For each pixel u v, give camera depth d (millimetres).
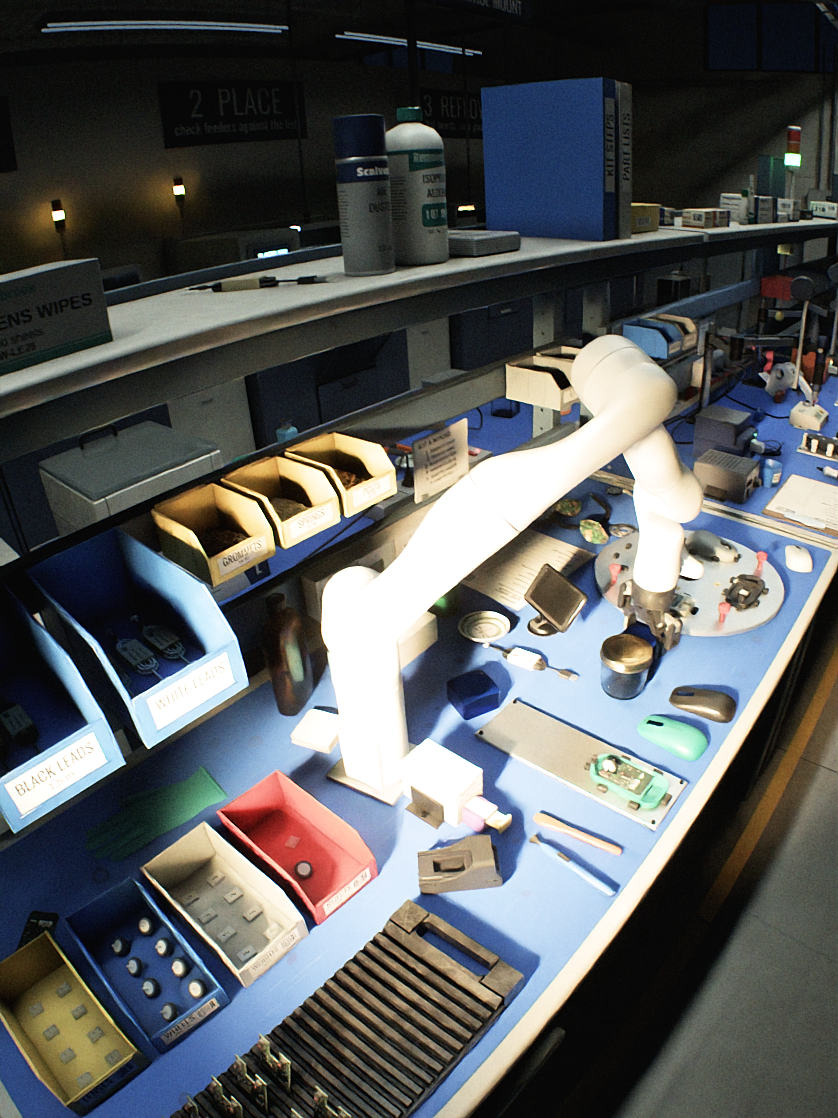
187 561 902
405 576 796
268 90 4202
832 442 1941
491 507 759
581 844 879
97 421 574
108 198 3711
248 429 4135
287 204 4704
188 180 4063
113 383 574
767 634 1238
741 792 1862
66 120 3314
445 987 688
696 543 1438
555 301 1593
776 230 1800
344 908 814
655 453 859
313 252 1024
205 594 751
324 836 911
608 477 1888
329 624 823
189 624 827
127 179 3753
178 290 869
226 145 4161
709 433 1902
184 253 3921
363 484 1030
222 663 743
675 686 1138
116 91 3458
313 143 4662
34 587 778
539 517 1679
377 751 938
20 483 3037
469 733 1079
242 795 891
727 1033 1312
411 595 804
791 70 5289
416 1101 583
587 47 6420
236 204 4397
